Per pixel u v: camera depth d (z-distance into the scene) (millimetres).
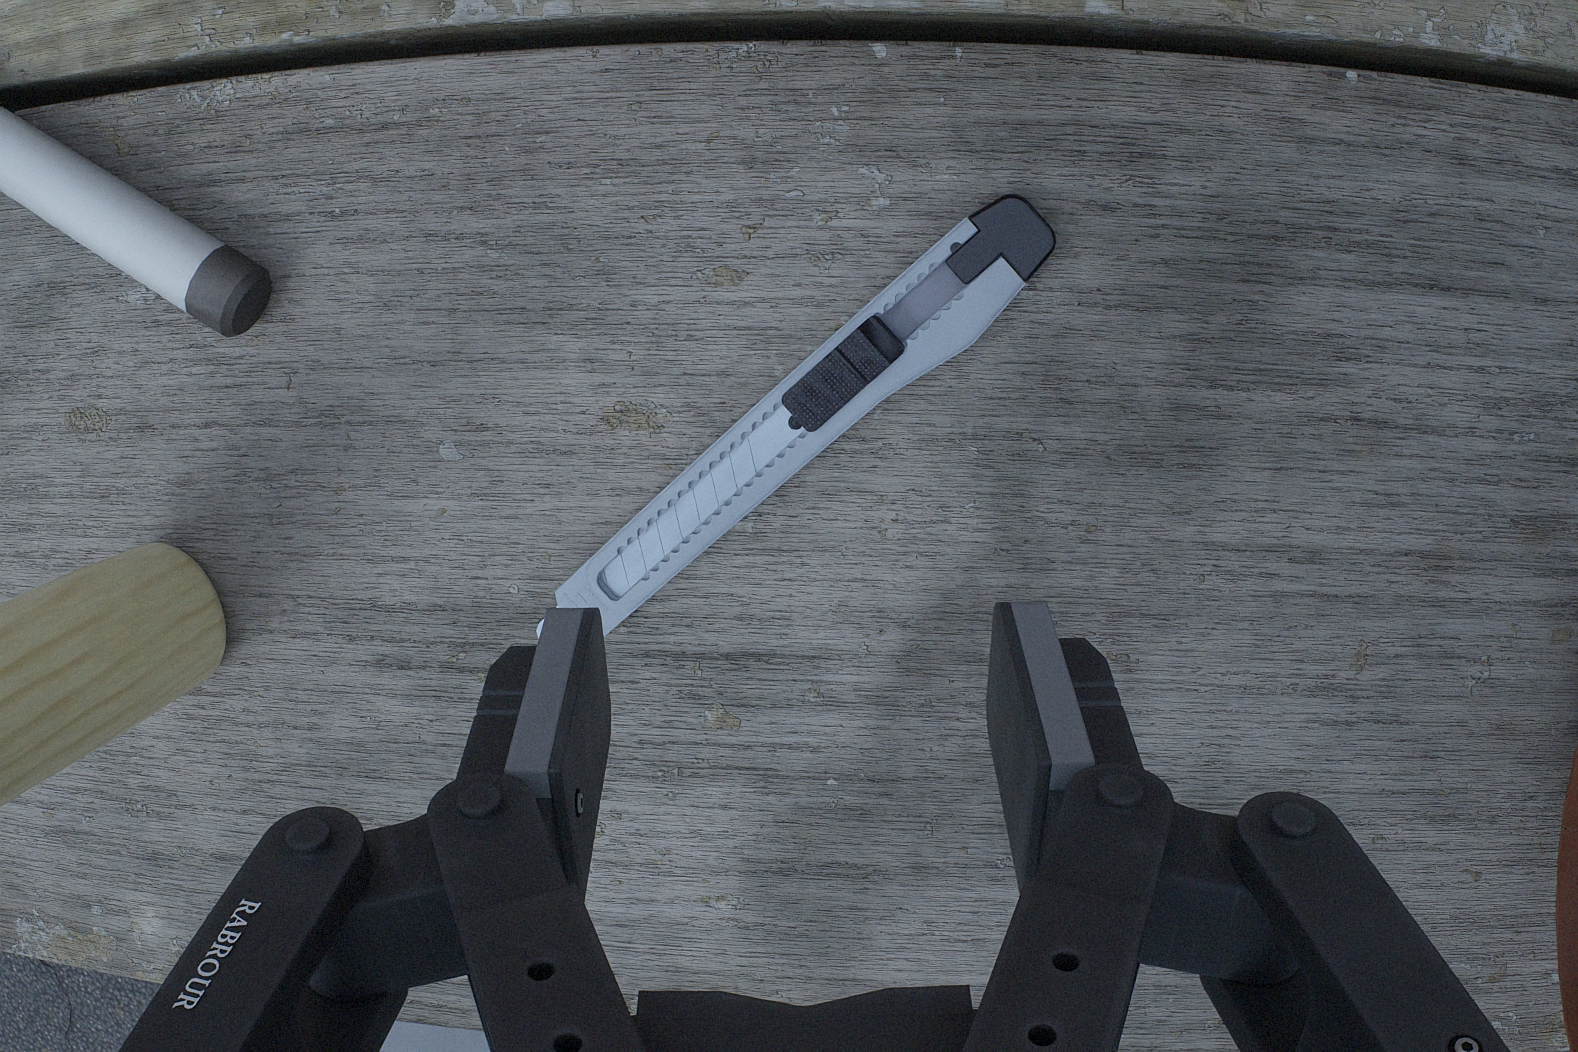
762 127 248
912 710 273
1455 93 236
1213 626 264
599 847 285
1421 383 250
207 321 250
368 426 267
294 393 266
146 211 246
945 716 273
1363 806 271
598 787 174
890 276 253
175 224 248
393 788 286
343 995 138
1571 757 266
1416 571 259
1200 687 268
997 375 256
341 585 275
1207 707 268
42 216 248
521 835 136
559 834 151
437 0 245
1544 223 240
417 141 252
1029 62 242
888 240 251
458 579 273
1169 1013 286
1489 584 258
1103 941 117
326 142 253
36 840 298
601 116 249
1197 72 240
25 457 274
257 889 127
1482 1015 113
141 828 294
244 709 284
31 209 248
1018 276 245
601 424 264
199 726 286
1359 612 262
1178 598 264
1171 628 265
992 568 265
